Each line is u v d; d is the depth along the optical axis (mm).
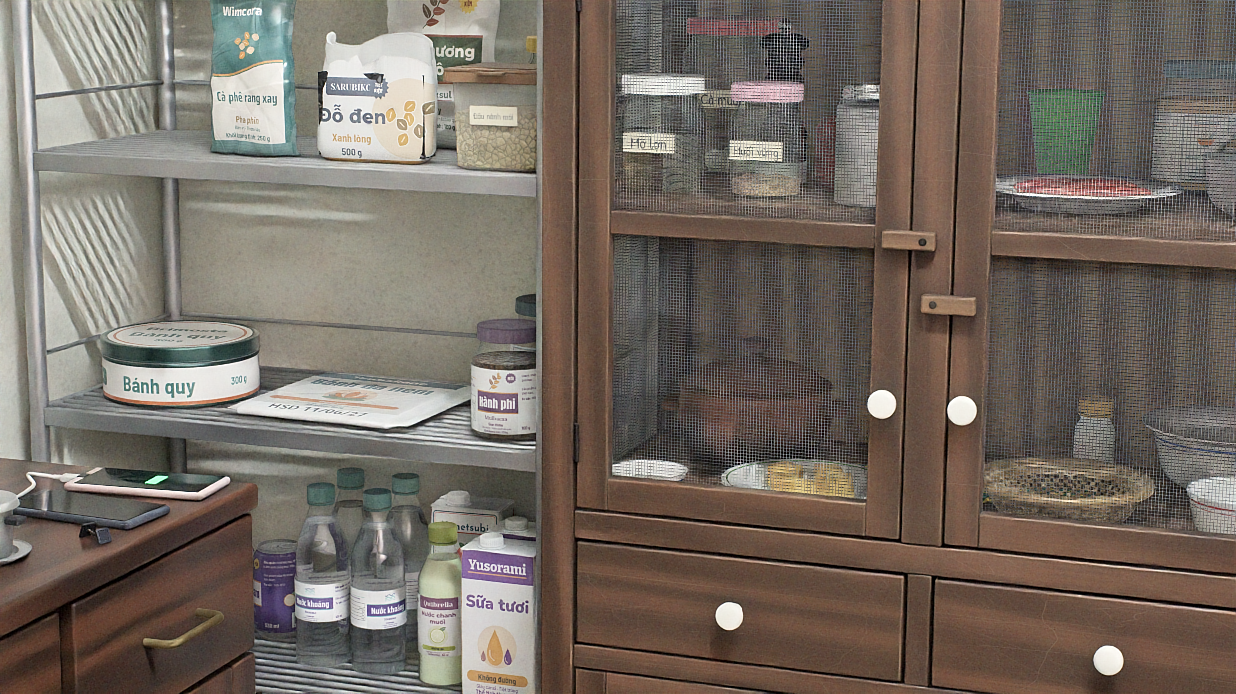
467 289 2842
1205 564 2132
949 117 2137
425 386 2709
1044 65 2508
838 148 2250
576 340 2314
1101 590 2170
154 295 2969
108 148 2642
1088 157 2387
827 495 2262
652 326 2766
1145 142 2486
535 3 2742
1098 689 2187
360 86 2500
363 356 2909
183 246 2970
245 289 2951
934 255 2166
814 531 2271
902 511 2224
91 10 2778
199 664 2301
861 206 2237
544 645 2381
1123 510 2163
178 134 2831
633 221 2267
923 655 2243
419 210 2845
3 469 2436
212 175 2519
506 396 2483
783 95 2267
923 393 2194
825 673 2286
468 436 2525
